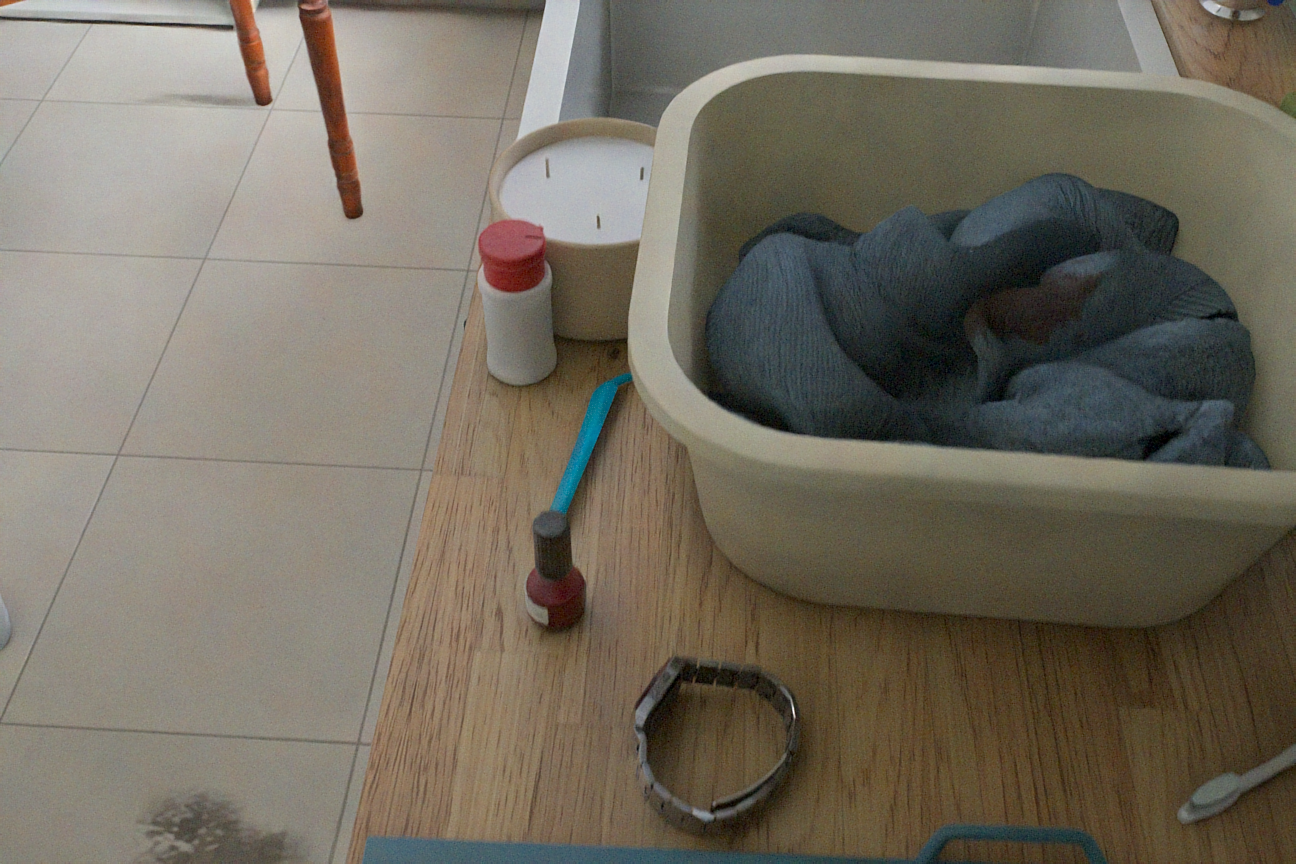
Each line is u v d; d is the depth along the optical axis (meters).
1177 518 0.578
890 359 0.688
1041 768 0.617
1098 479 0.541
